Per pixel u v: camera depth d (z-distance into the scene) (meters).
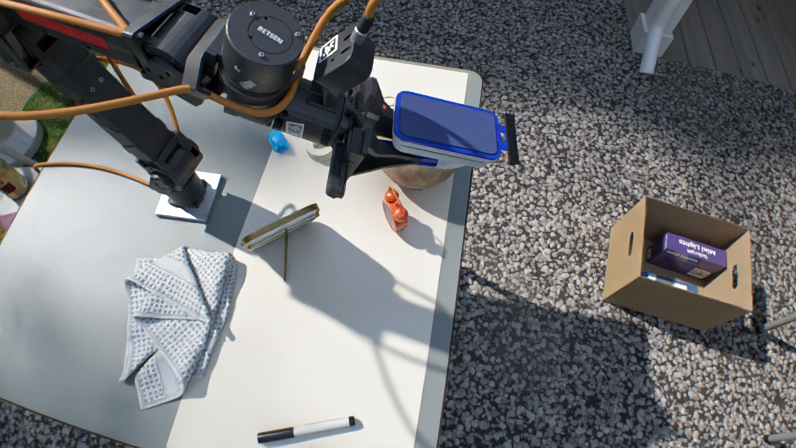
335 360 0.641
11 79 1.841
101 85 0.532
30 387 0.608
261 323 0.664
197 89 0.359
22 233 0.725
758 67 1.955
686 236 1.420
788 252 1.502
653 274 1.438
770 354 1.329
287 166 0.794
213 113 0.850
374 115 0.464
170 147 0.622
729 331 1.367
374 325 0.665
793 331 1.363
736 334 1.362
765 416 1.237
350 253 0.719
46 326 0.652
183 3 0.386
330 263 0.710
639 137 1.728
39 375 0.617
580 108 1.790
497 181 1.620
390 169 0.705
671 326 1.377
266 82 0.356
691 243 1.366
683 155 1.693
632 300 1.344
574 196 1.596
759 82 1.906
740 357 1.327
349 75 0.359
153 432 0.589
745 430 1.219
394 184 0.780
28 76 1.848
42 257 0.706
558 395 1.281
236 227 0.738
